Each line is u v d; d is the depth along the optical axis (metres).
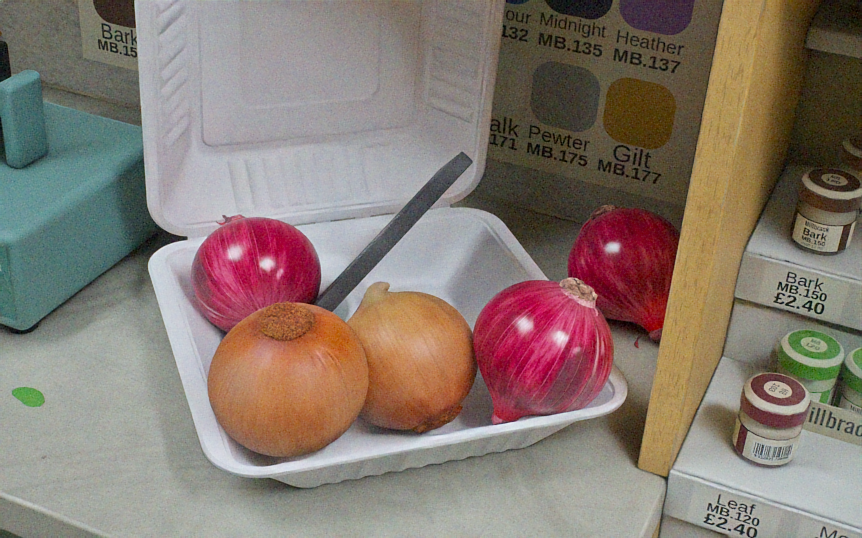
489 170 0.921
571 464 0.675
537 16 0.839
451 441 0.625
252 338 0.600
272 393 0.587
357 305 0.757
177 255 0.762
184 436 0.677
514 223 0.897
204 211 0.777
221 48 0.748
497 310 0.645
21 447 0.662
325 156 0.809
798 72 0.737
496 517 0.637
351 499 0.642
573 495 0.654
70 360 0.729
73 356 0.733
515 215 0.907
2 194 0.738
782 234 0.731
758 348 0.742
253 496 0.640
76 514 0.622
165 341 0.751
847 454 0.680
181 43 0.727
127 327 0.761
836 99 0.785
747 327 0.738
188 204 0.775
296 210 0.792
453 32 0.776
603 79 0.841
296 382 0.588
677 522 0.680
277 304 0.612
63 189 0.748
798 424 0.651
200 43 0.742
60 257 0.742
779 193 0.775
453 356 0.651
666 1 0.798
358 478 0.653
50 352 0.735
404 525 0.628
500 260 0.787
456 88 0.796
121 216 0.790
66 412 0.689
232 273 0.705
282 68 0.771
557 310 0.633
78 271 0.763
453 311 0.669
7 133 0.752
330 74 0.784
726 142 0.566
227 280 0.705
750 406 0.652
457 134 0.813
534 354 0.626
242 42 0.752
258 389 0.589
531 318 0.631
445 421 0.668
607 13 0.818
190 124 0.771
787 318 0.725
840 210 0.694
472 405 0.713
